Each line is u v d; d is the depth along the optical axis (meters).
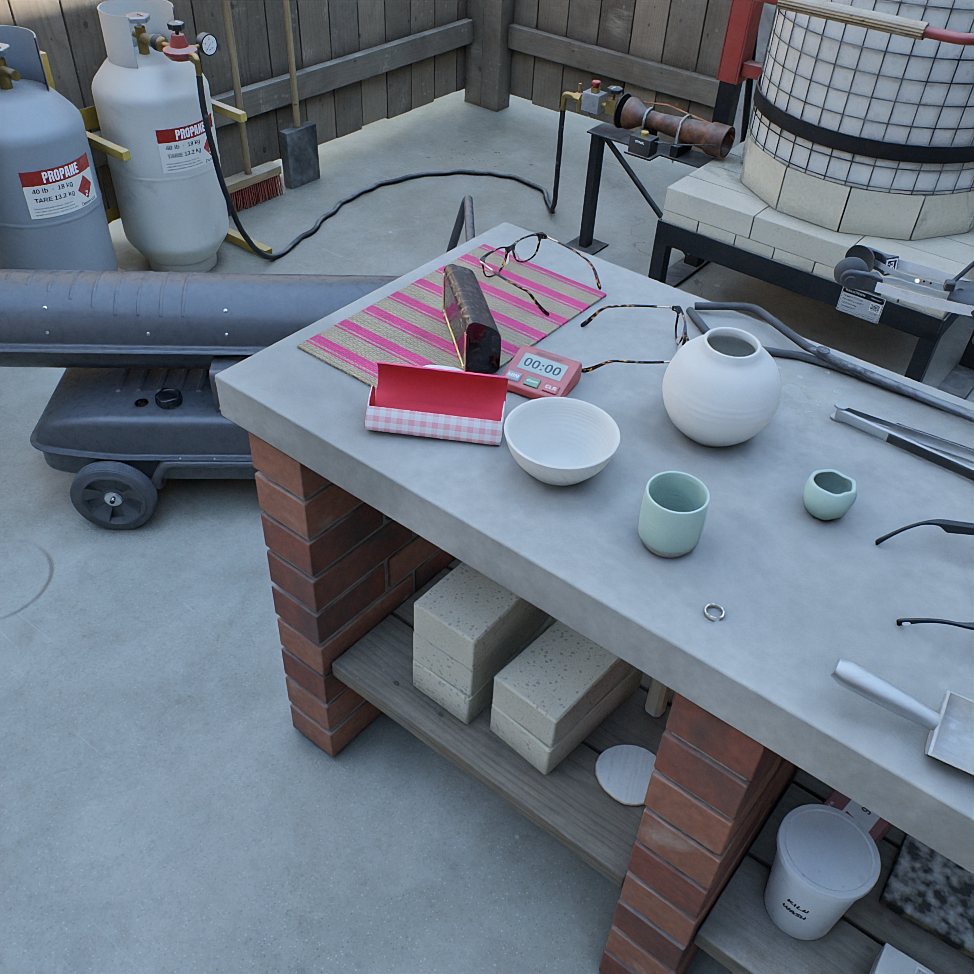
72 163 2.418
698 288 3.021
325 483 1.298
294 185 3.445
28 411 2.400
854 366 1.275
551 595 1.016
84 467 2.006
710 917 1.234
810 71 2.300
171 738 1.703
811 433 1.197
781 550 1.035
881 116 2.243
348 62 3.523
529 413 1.127
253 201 3.318
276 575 1.447
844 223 2.412
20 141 2.310
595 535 1.041
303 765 1.672
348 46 3.544
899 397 1.265
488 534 1.036
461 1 3.914
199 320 1.935
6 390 2.462
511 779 1.372
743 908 1.245
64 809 1.593
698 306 1.400
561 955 1.447
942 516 1.088
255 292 1.950
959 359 2.764
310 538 1.336
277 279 1.978
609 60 3.719
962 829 0.815
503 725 1.395
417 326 1.343
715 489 1.108
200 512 2.147
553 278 1.463
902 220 2.379
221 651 1.854
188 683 1.794
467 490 1.088
